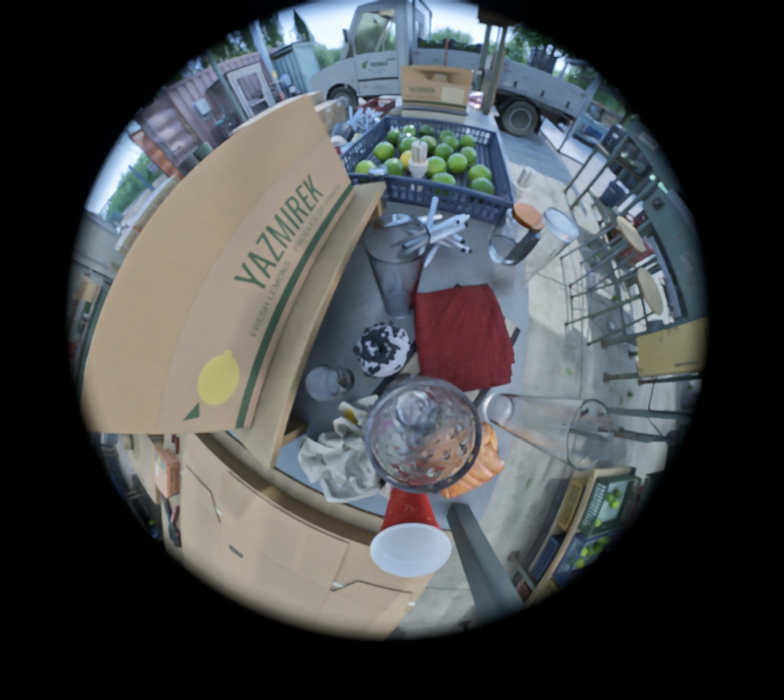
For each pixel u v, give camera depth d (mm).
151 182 7329
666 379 500
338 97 2282
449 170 380
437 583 504
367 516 228
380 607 111
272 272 171
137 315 61
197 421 104
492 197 275
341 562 163
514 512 659
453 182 316
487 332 258
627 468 362
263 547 164
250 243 139
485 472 163
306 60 2522
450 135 410
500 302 280
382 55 1416
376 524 221
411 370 254
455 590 457
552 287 1126
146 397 65
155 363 74
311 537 181
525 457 785
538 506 641
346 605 113
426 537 123
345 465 192
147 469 524
